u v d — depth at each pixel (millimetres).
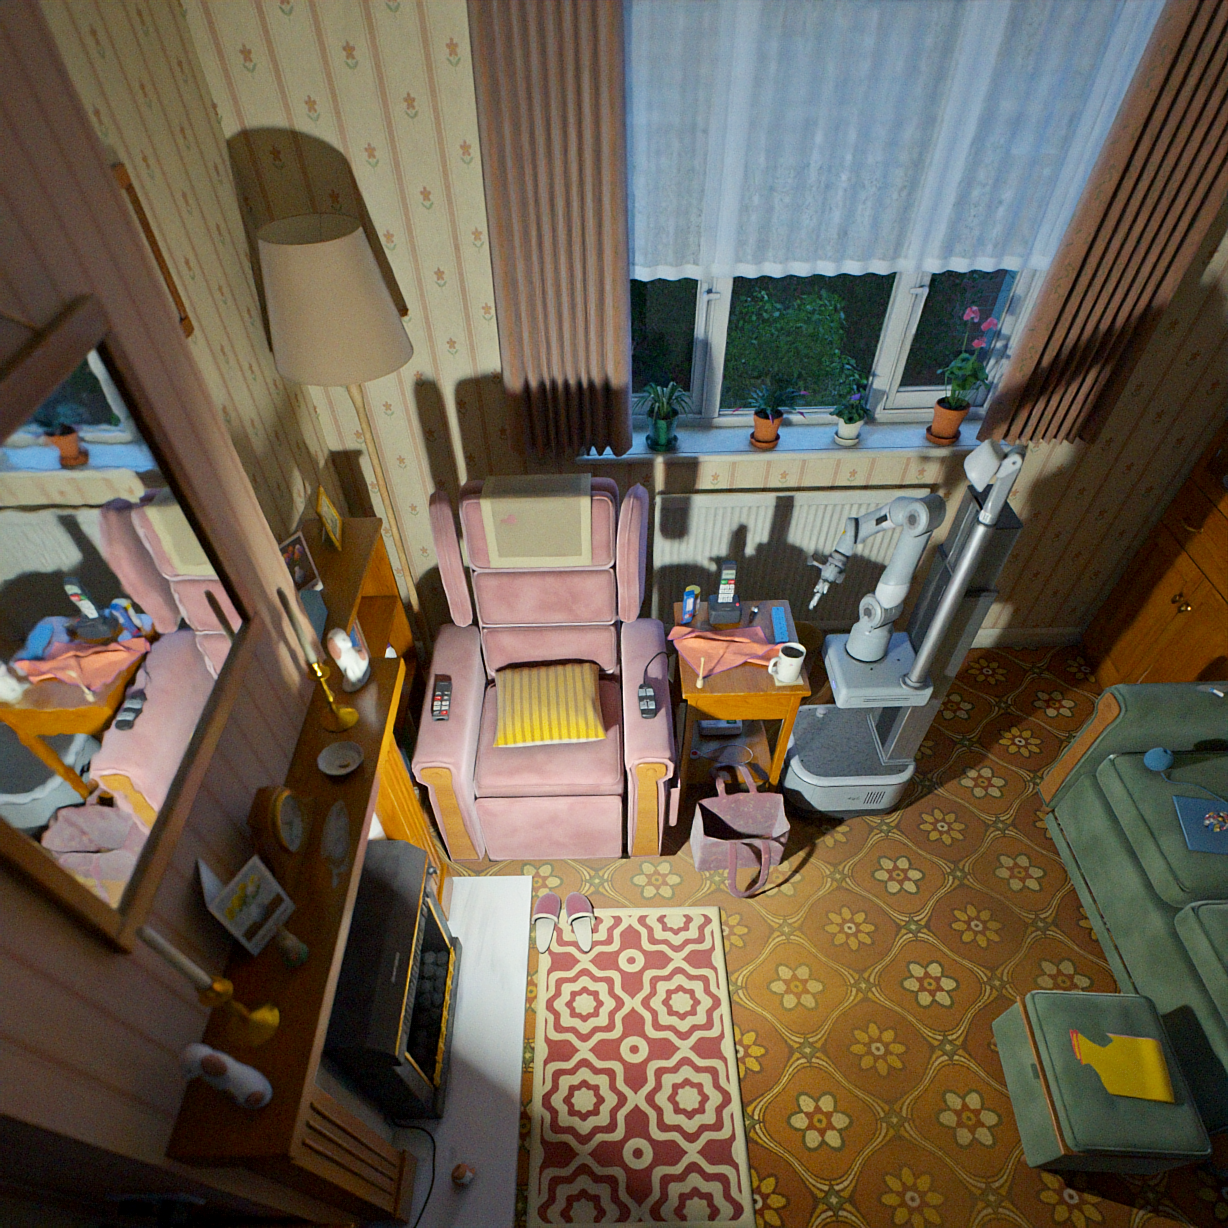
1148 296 2064
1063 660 3187
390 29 1694
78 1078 903
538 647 2368
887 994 2304
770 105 1822
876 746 2574
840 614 3037
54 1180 1137
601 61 1694
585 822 2286
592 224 1913
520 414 2306
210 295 1758
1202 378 2343
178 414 1142
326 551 2136
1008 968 2348
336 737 1557
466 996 2273
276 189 1928
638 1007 2286
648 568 2904
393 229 2001
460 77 1760
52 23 1264
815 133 1879
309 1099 1144
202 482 1207
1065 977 2326
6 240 818
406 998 1670
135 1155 1007
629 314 2128
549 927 2438
